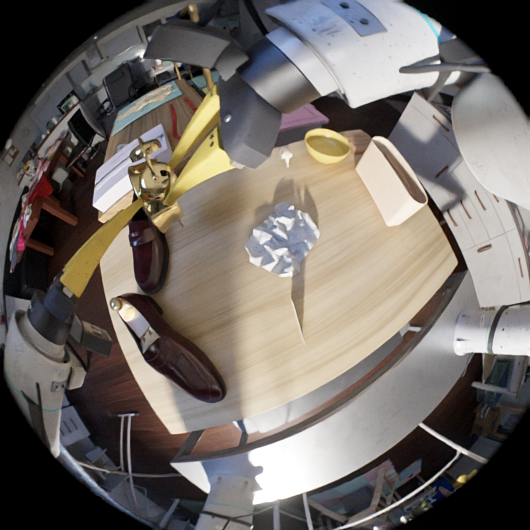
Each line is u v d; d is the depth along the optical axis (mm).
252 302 353
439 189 951
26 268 641
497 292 628
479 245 755
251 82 67
